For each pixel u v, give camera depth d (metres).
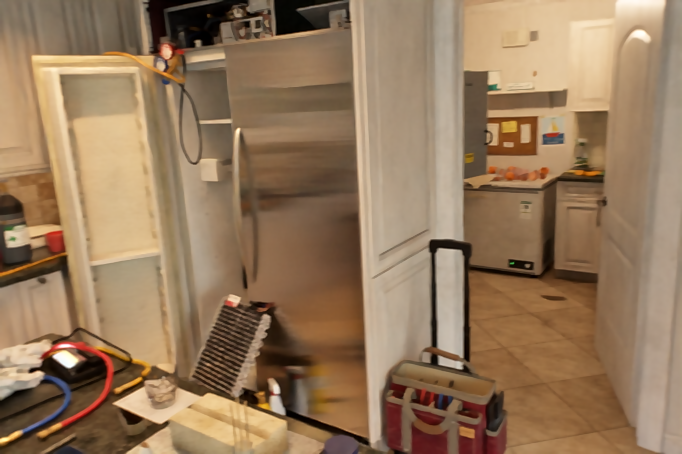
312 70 2.161
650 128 2.303
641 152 2.445
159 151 2.729
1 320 2.456
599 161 4.773
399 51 2.281
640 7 2.482
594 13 4.559
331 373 2.463
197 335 3.071
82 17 2.977
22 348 1.539
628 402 2.614
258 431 1.076
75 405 1.328
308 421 2.691
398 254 2.439
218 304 3.135
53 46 2.862
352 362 2.378
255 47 2.298
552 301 4.172
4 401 1.367
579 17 4.627
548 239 4.806
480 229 4.838
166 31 2.766
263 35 2.389
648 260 2.393
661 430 2.380
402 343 2.546
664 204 2.189
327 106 2.158
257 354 2.517
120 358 1.557
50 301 2.633
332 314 2.383
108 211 2.682
